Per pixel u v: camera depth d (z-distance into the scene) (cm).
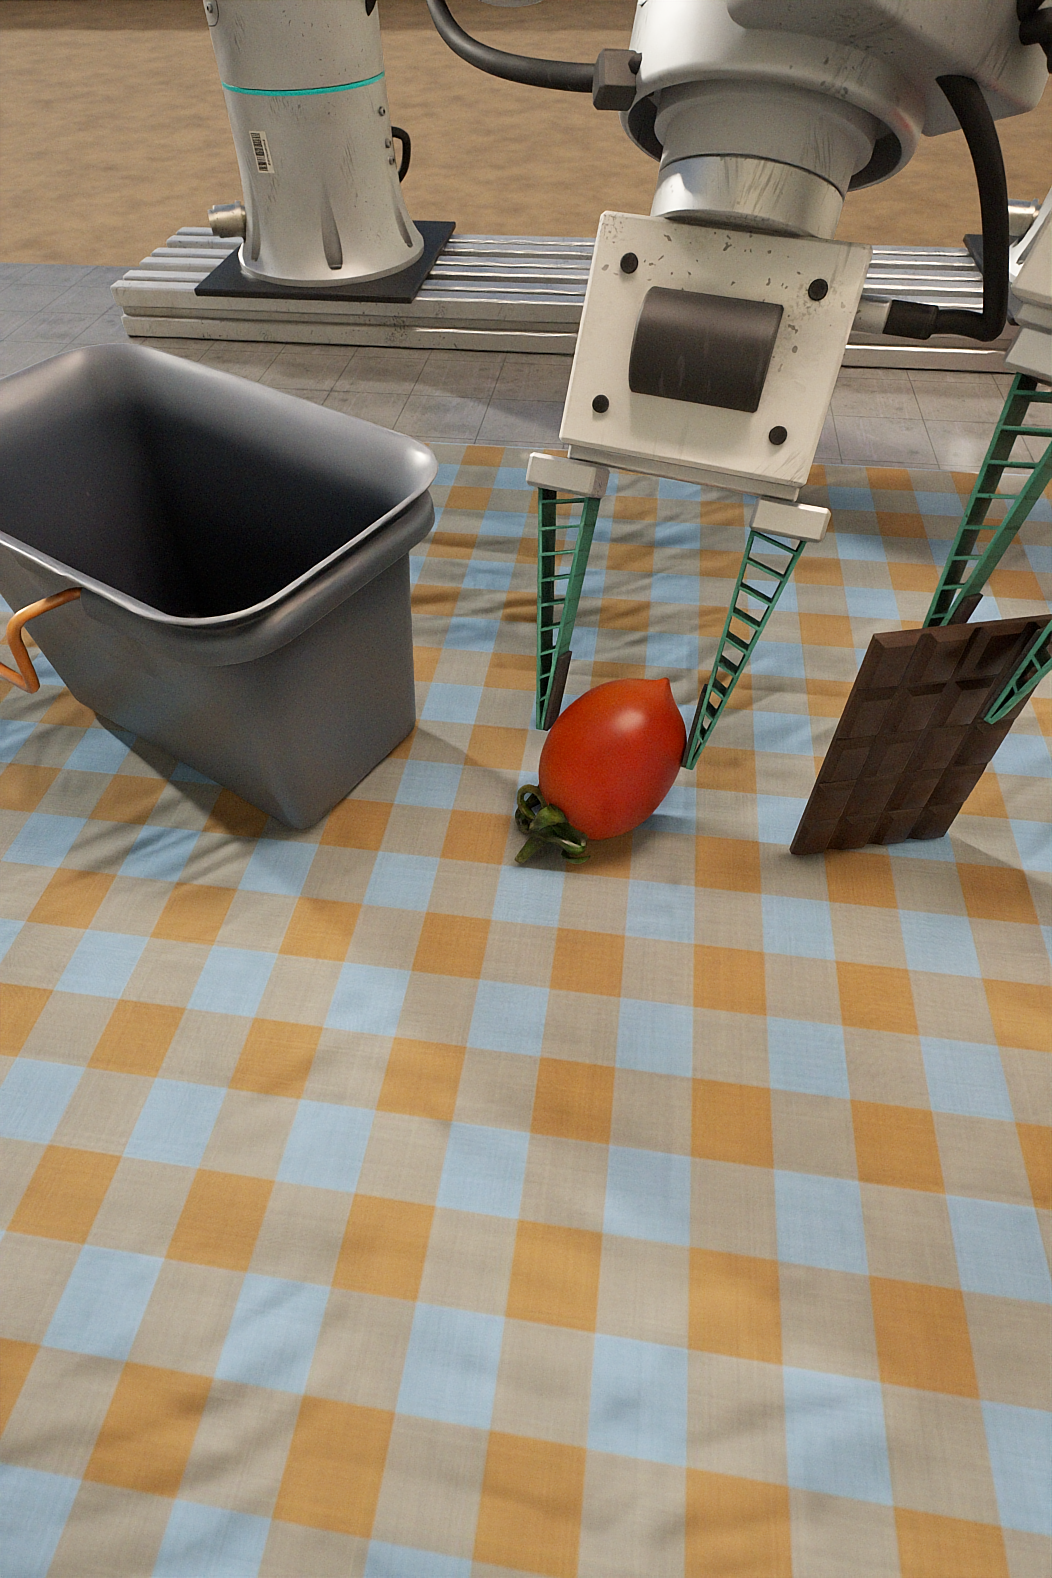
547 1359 24.8
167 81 536.9
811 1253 26.5
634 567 50.1
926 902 34.7
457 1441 23.6
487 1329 25.3
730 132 25.5
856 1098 29.5
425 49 587.8
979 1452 23.2
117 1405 24.3
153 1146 29.0
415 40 610.8
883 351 65.7
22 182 396.4
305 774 34.5
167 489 41.5
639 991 32.4
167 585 45.3
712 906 34.8
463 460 58.7
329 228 66.6
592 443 30.3
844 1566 21.8
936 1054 30.5
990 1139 28.6
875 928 33.9
